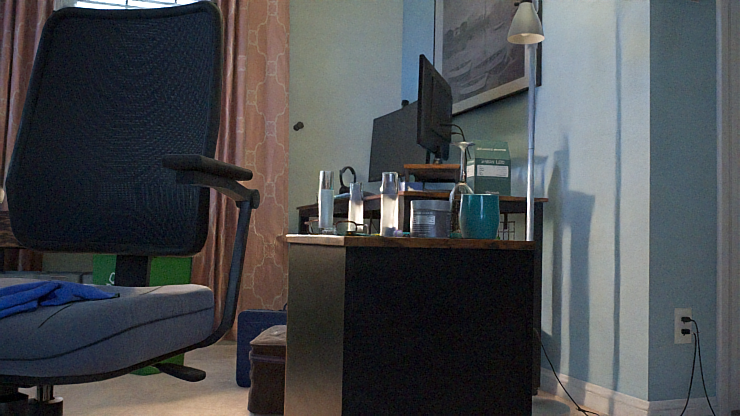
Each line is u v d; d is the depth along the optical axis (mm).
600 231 2394
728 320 2248
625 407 2219
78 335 887
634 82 2260
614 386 2293
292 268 1624
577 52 2558
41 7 3404
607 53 2395
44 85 1405
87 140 1388
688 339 2202
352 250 1240
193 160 997
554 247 2649
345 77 4108
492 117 3145
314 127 4032
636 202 2229
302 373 1496
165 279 2810
